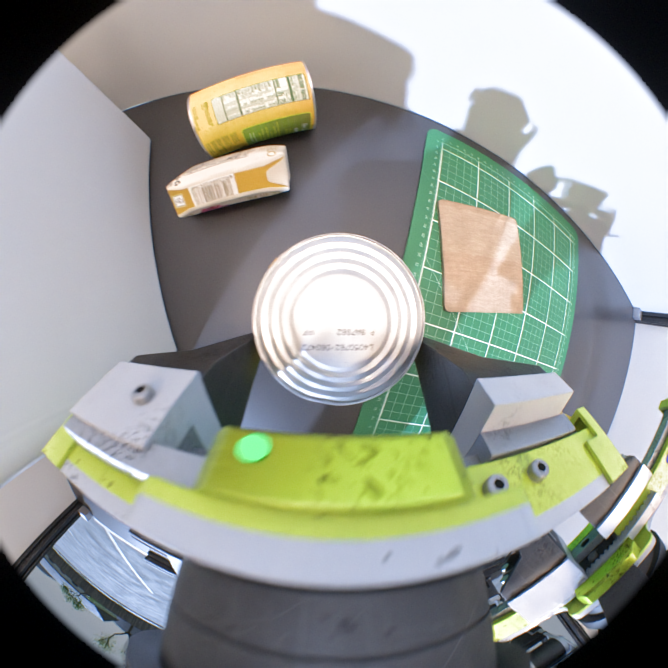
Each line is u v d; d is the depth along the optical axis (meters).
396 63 0.108
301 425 0.206
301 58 0.116
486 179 0.187
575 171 0.122
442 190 0.186
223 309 0.189
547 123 0.092
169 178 0.167
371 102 0.170
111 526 0.216
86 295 0.087
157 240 0.175
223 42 0.077
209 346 0.082
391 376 0.100
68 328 0.070
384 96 0.161
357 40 0.087
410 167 0.184
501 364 0.066
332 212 0.186
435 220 0.190
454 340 0.204
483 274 0.195
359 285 0.095
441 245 0.191
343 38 0.086
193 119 0.102
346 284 0.094
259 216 0.182
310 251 0.092
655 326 0.174
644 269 0.133
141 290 0.149
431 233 0.191
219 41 0.074
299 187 0.181
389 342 0.099
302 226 0.185
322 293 0.094
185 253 0.180
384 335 0.098
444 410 0.072
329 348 0.097
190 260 0.181
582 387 0.239
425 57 0.090
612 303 0.229
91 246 0.091
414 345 0.100
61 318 0.065
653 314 0.176
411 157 0.182
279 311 0.094
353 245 0.093
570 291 0.211
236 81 0.093
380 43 0.086
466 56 0.070
